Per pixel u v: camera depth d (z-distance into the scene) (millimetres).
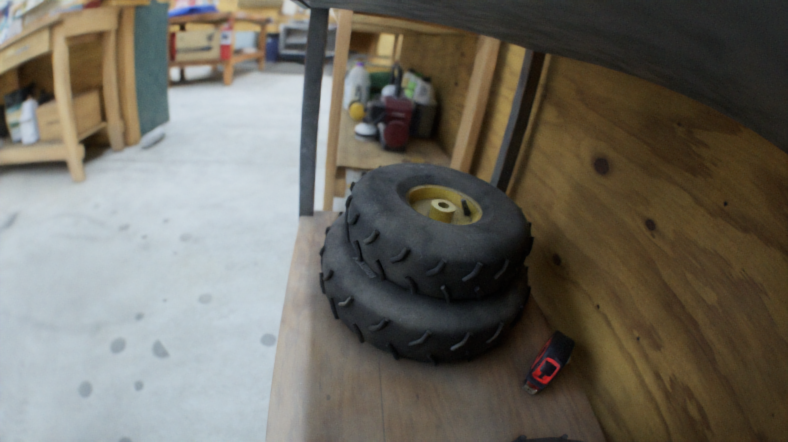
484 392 440
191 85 3361
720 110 173
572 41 275
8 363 328
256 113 2320
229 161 1497
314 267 647
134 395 467
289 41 5686
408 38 2340
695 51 93
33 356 399
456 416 401
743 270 194
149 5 1324
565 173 618
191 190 1209
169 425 444
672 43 108
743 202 200
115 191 1110
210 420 485
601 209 504
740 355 168
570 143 598
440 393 435
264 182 1350
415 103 1485
